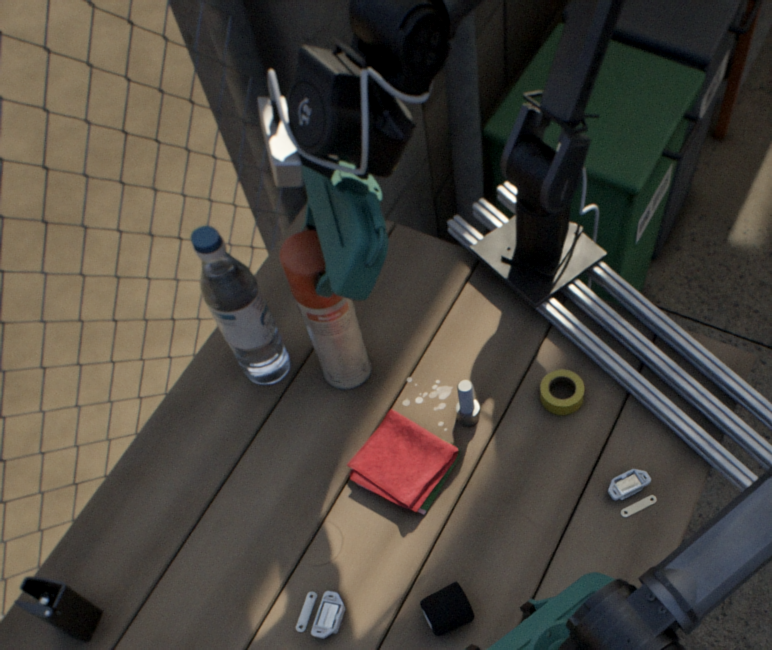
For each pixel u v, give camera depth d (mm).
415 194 1627
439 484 950
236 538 923
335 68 632
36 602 808
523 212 973
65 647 870
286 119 671
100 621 882
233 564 911
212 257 819
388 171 741
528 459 971
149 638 876
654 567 539
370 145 702
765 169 2332
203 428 976
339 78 632
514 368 1020
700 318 2124
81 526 924
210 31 1101
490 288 1067
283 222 1405
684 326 2113
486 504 947
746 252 2213
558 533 935
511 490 955
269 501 941
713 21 1651
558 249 1038
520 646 685
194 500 940
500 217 1087
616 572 919
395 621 891
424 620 891
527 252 1028
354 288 764
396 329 1038
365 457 946
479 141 1473
